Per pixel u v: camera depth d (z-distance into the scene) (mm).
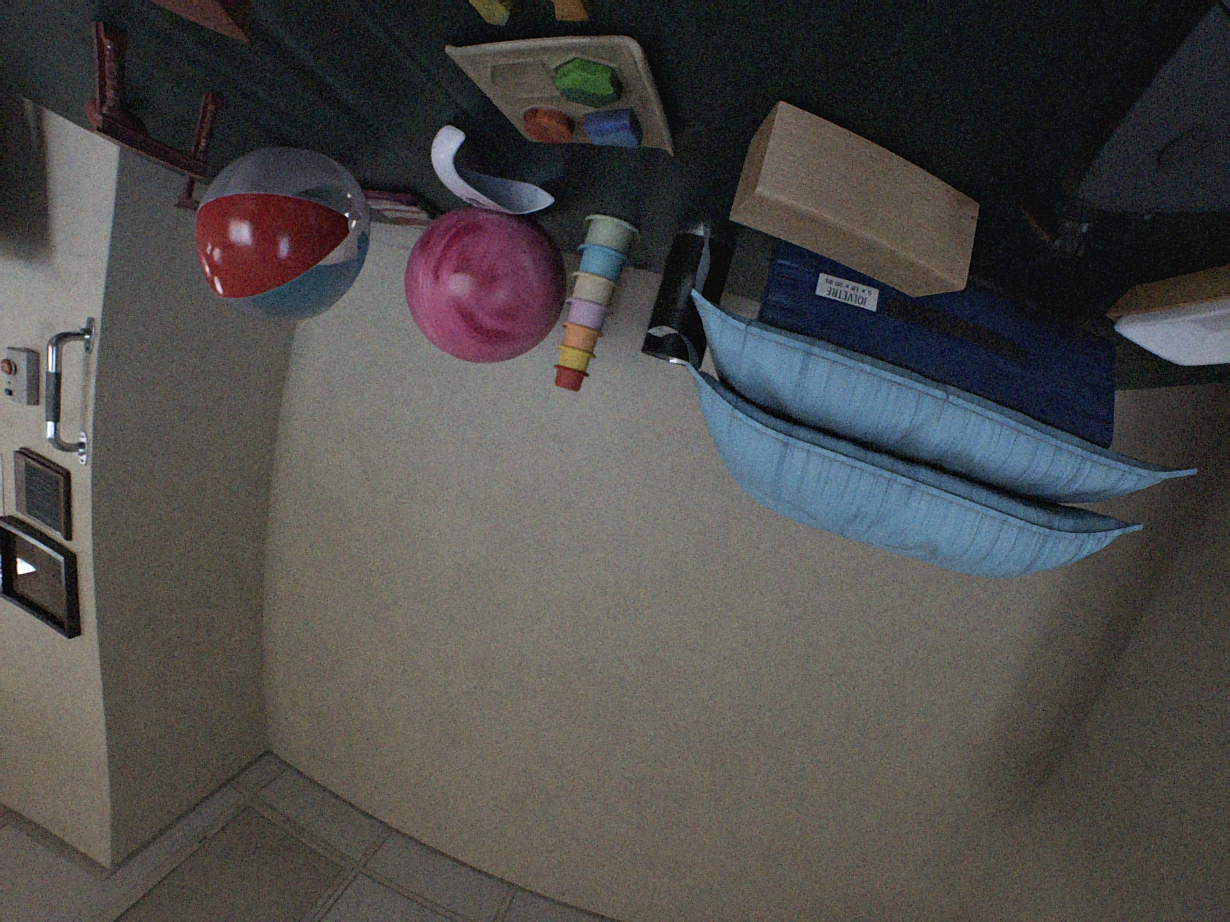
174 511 1223
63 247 856
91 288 850
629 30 277
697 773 1443
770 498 553
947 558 477
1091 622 1117
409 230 1405
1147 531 1050
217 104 466
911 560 1234
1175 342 323
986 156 266
